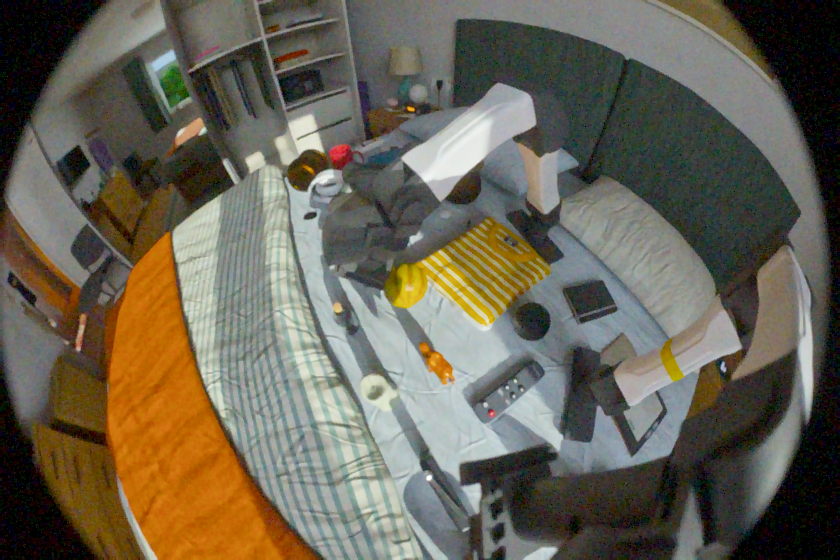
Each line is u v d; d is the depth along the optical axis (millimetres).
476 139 255
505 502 116
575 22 424
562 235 626
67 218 542
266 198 670
